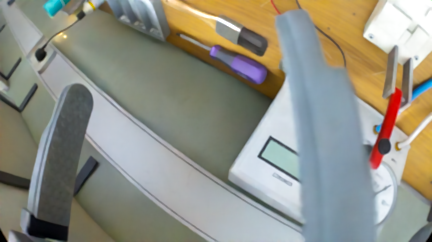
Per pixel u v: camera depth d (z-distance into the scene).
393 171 0.201
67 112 0.092
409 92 0.131
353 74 0.250
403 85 0.147
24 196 0.214
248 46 0.329
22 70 0.534
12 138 0.313
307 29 0.053
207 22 0.338
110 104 0.417
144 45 0.524
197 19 0.368
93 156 0.414
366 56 0.213
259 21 0.287
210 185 0.351
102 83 0.486
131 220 0.362
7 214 0.145
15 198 0.188
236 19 0.312
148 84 0.478
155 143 0.382
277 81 0.381
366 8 0.166
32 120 0.454
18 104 0.478
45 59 0.463
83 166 0.395
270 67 0.360
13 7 0.696
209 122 0.437
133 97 0.466
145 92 0.470
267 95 0.442
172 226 0.358
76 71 0.458
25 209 0.061
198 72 0.484
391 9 0.126
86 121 0.103
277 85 0.391
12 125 0.354
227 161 0.405
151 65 0.498
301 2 0.218
